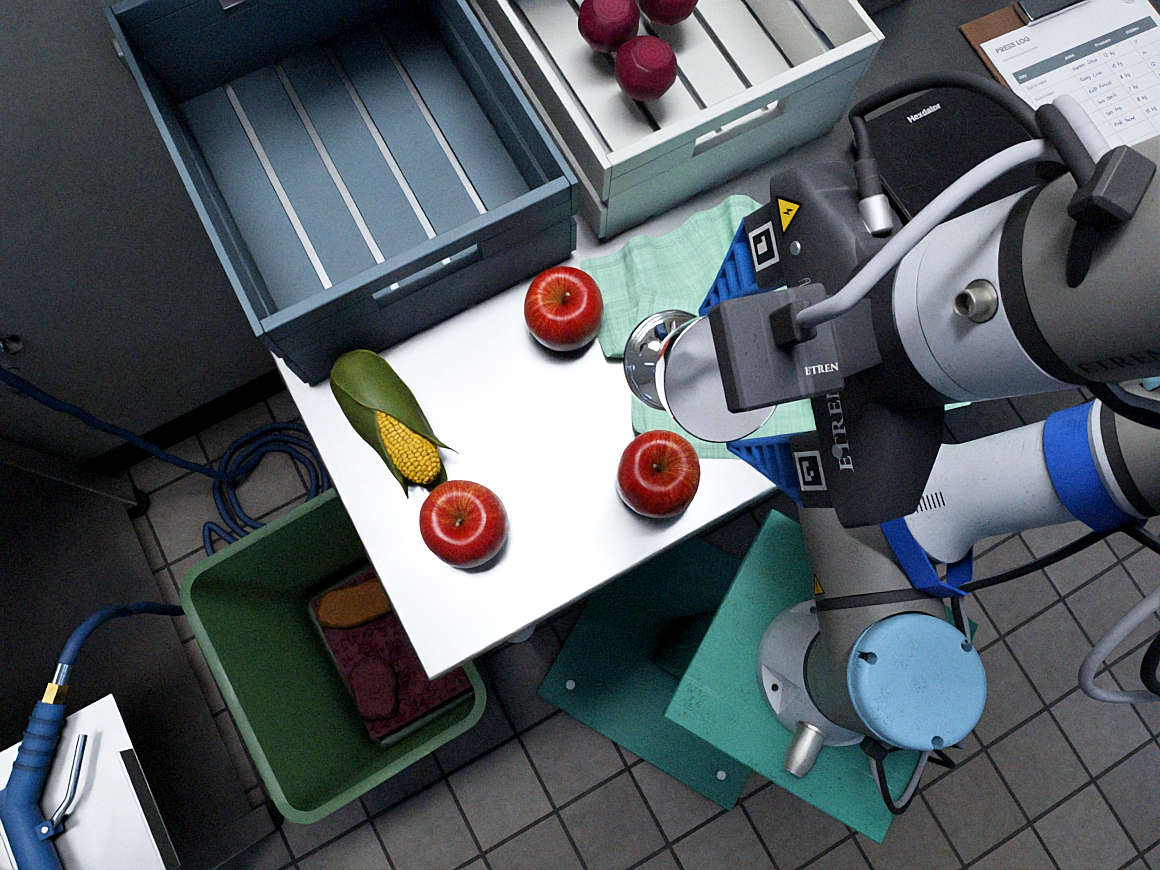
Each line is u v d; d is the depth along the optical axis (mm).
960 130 794
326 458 715
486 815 1470
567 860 1453
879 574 536
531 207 643
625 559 698
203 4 712
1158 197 178
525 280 763
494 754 1497
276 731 1133
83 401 1332
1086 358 209
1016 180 781
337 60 821
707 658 709
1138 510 421
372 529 700
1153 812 1491
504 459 718
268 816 1406
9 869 796
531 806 1475
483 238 649
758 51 826
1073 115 190
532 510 707
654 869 1452
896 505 315
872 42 685
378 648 1477
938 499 502
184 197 1035
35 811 796
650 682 1523
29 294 1045
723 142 713
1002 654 1560
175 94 783
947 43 842
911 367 260
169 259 1127
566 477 715
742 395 244
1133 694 350
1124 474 412
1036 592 1592
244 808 1348
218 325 1338
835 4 713
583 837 1464
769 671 686
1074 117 190
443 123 796
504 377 738
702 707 698
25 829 781
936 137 791
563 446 722
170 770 1185
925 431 299
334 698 1426
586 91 809
